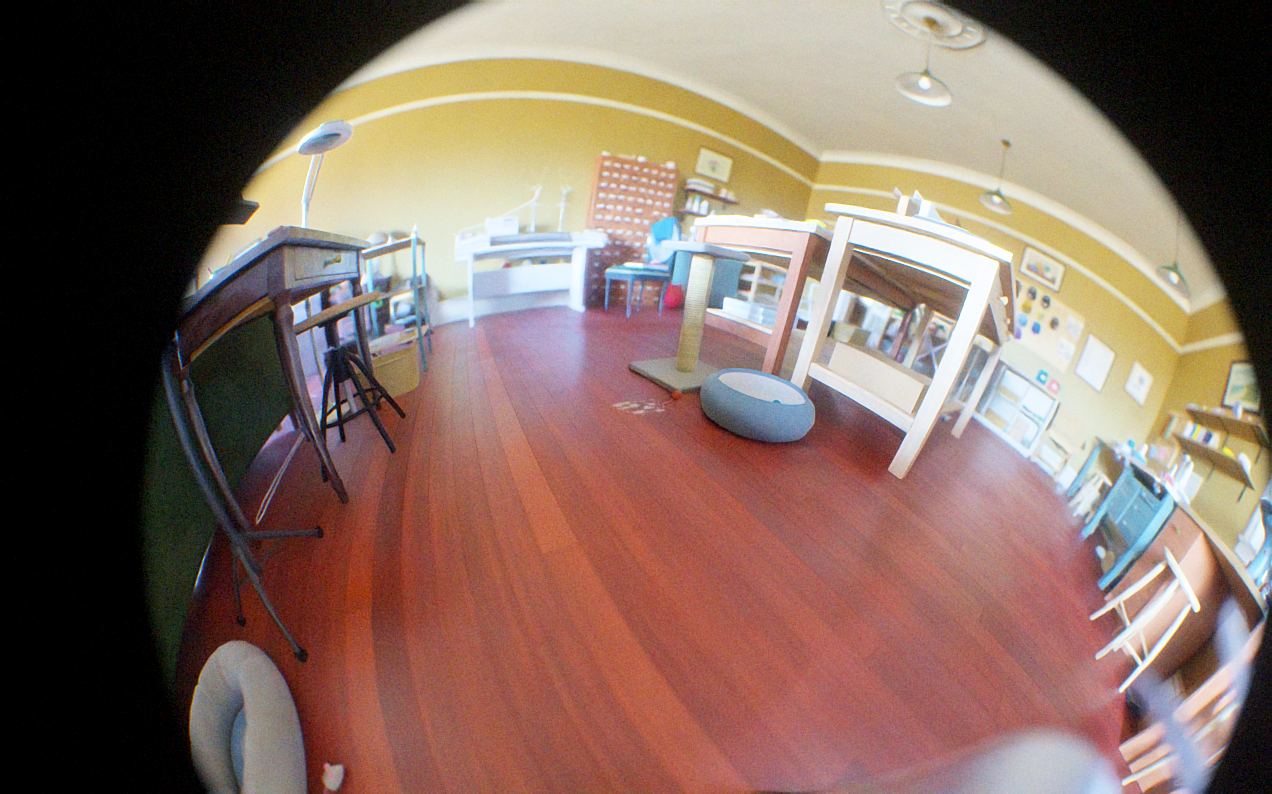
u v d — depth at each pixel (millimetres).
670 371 1323
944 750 380
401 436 747
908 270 909
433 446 736
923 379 1030
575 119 1277
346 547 431
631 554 606
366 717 247
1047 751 61
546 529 608
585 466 778
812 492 872
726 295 3485
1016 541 960
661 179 2185
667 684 439
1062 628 630
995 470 1556
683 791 326
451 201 1312
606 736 364
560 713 372
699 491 782
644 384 1240
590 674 425
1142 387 981
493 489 659
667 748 368
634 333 1944
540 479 714
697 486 796
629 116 1480
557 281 2394
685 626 517
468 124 747
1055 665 518
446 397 968
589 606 508
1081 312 1354
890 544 771
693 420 1060
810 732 409
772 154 2486
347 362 461
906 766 364
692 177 2418
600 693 408
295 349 222
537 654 426
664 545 638
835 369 1173
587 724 370
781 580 624
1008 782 58
